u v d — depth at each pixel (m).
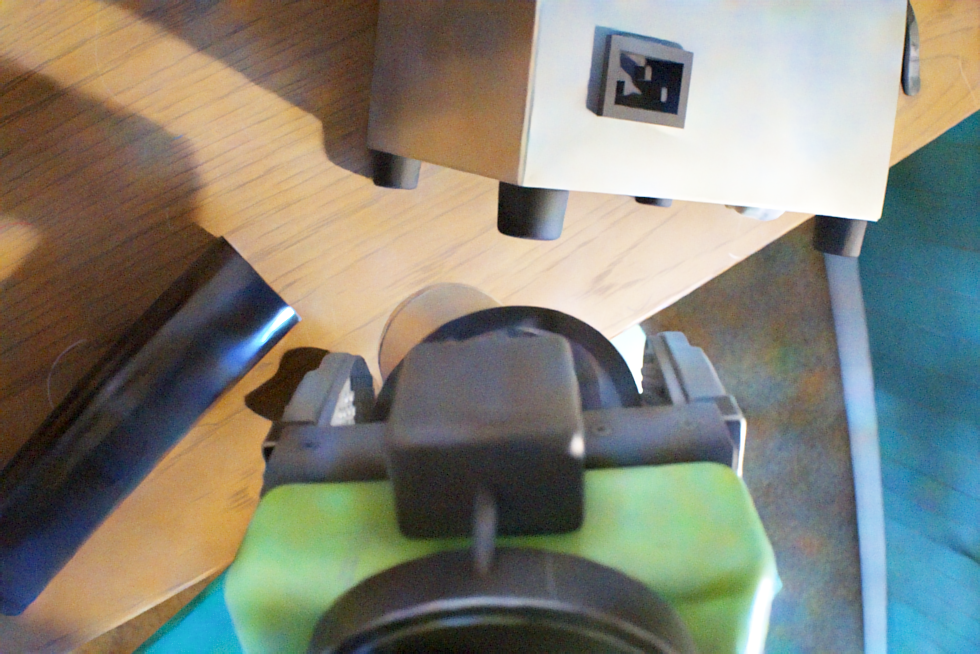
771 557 0.123
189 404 0.297
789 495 1.955
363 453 0.158
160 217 0.318
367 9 0.333
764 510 1.924
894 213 1.530
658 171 0.240
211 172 0.323
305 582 0.124
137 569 0.349
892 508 1.975
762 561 0.121
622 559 0.123
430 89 0.278
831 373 1.907
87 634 0.344
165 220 0.319
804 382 1.866
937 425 1.685
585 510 0.134
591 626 0.107
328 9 0.326
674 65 0.234
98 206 0.305
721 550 0.122
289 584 0.124
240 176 0.329
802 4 0.248
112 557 0.342
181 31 0.301
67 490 0.281
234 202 0.330
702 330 1.669
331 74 0.334
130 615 0.353
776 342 1.784
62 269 0.304
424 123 0.284
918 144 0.520
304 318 0.357
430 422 0.124
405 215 0.367
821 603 2.177
